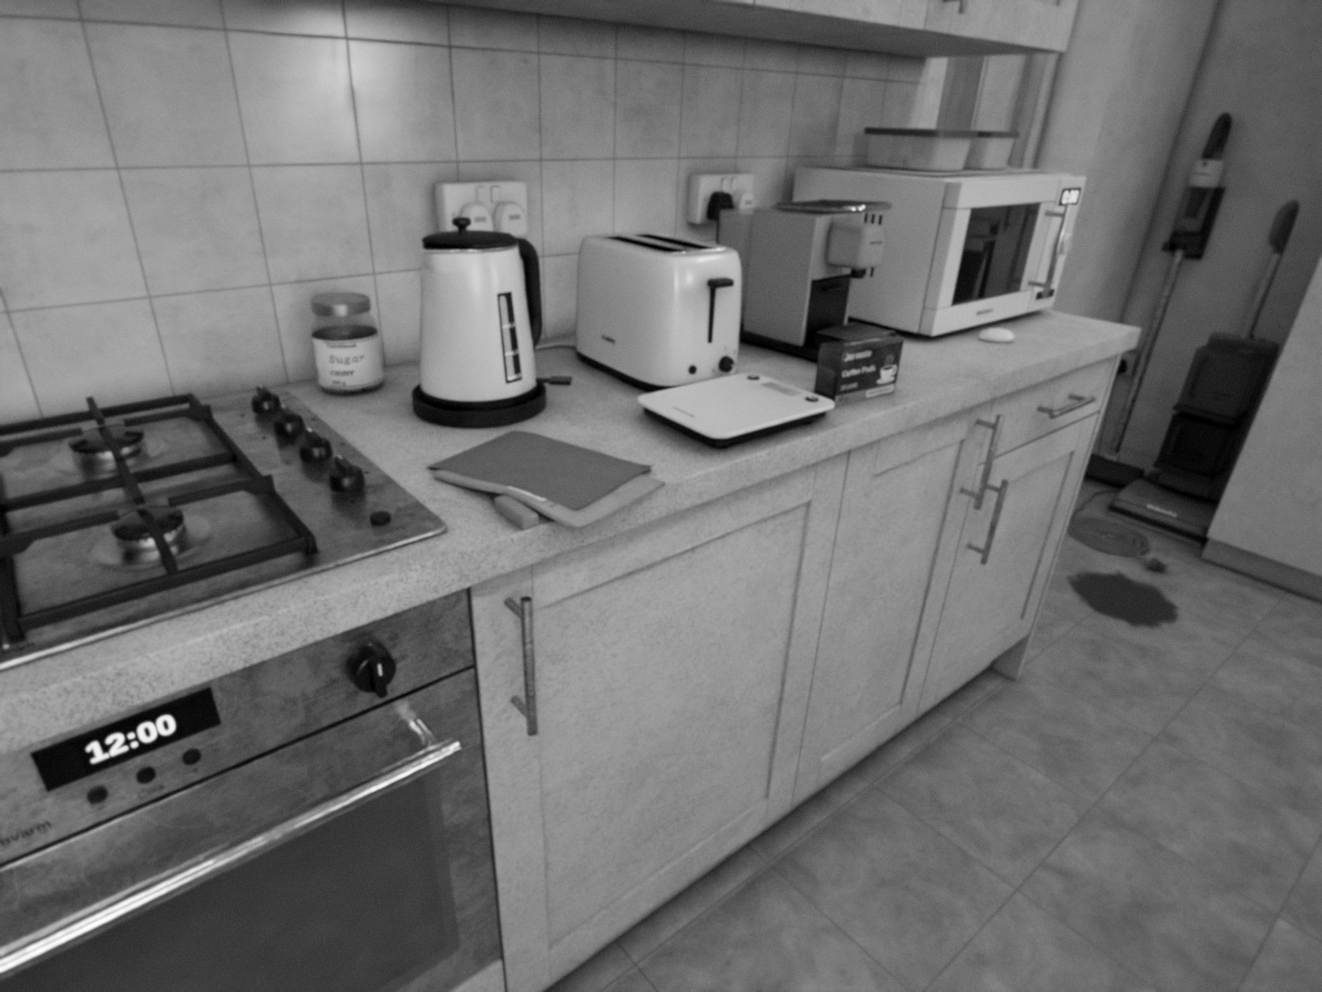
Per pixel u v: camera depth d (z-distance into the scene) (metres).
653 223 1.439
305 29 0.978
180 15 0.894
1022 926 1.386
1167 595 2.390
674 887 1.252
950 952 1.339
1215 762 1.760
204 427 0.948
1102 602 2.344
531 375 1.020
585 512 0.771
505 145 1.203
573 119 1.259
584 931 1.128
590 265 1.162
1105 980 1.300
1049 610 2.300
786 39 1.431
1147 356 2.935
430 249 0.984
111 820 0.616
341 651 0.692
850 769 1.715
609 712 0.984
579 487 0.825
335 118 1.038
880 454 1.155
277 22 0.956
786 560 1.112
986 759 1.752
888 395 1.145
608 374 1.202
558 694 0.909
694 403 1.005
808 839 1.544
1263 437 2.332
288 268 1.071
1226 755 1.780
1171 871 1.497
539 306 1.099
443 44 1.090
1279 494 2.339
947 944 1.352
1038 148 2.530
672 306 1.055
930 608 1.483
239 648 0.606
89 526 0.658
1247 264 2.706
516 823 0.937
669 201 1.443
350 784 0.696
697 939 1.348
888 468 1.185
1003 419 1.281
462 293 0.929
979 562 1.571
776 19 1.150
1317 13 2.394
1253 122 2.590
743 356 1.312
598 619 0.905
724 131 1.463
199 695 0.621
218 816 0.674
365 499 0.784
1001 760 1.750
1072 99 2.417
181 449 0.886
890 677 1.502
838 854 1.514
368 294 1.155
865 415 1.065
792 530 1.093
